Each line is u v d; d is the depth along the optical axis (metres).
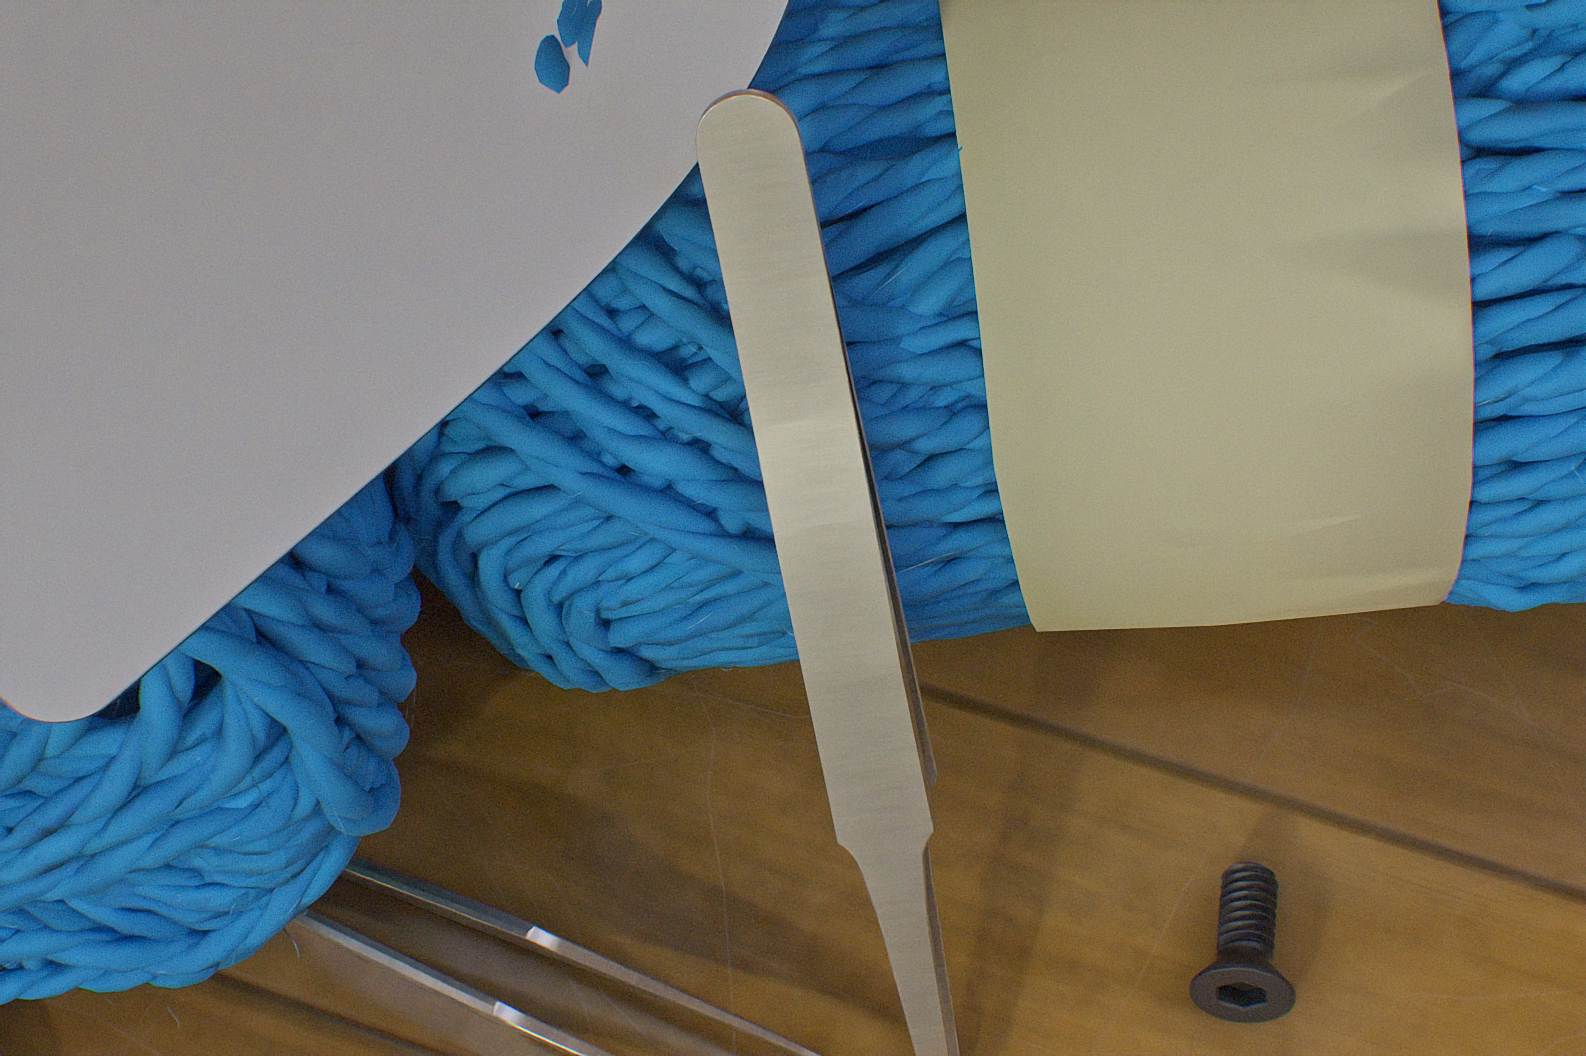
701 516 0.301
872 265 0.300
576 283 0.284
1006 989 0.341
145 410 0.275
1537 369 0.297
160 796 0.288
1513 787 0.349
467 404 0.299
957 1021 0.340
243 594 0.282
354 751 0.302
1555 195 0.292
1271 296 0.295
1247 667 0.358
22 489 0.269
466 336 0.281
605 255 0.286
